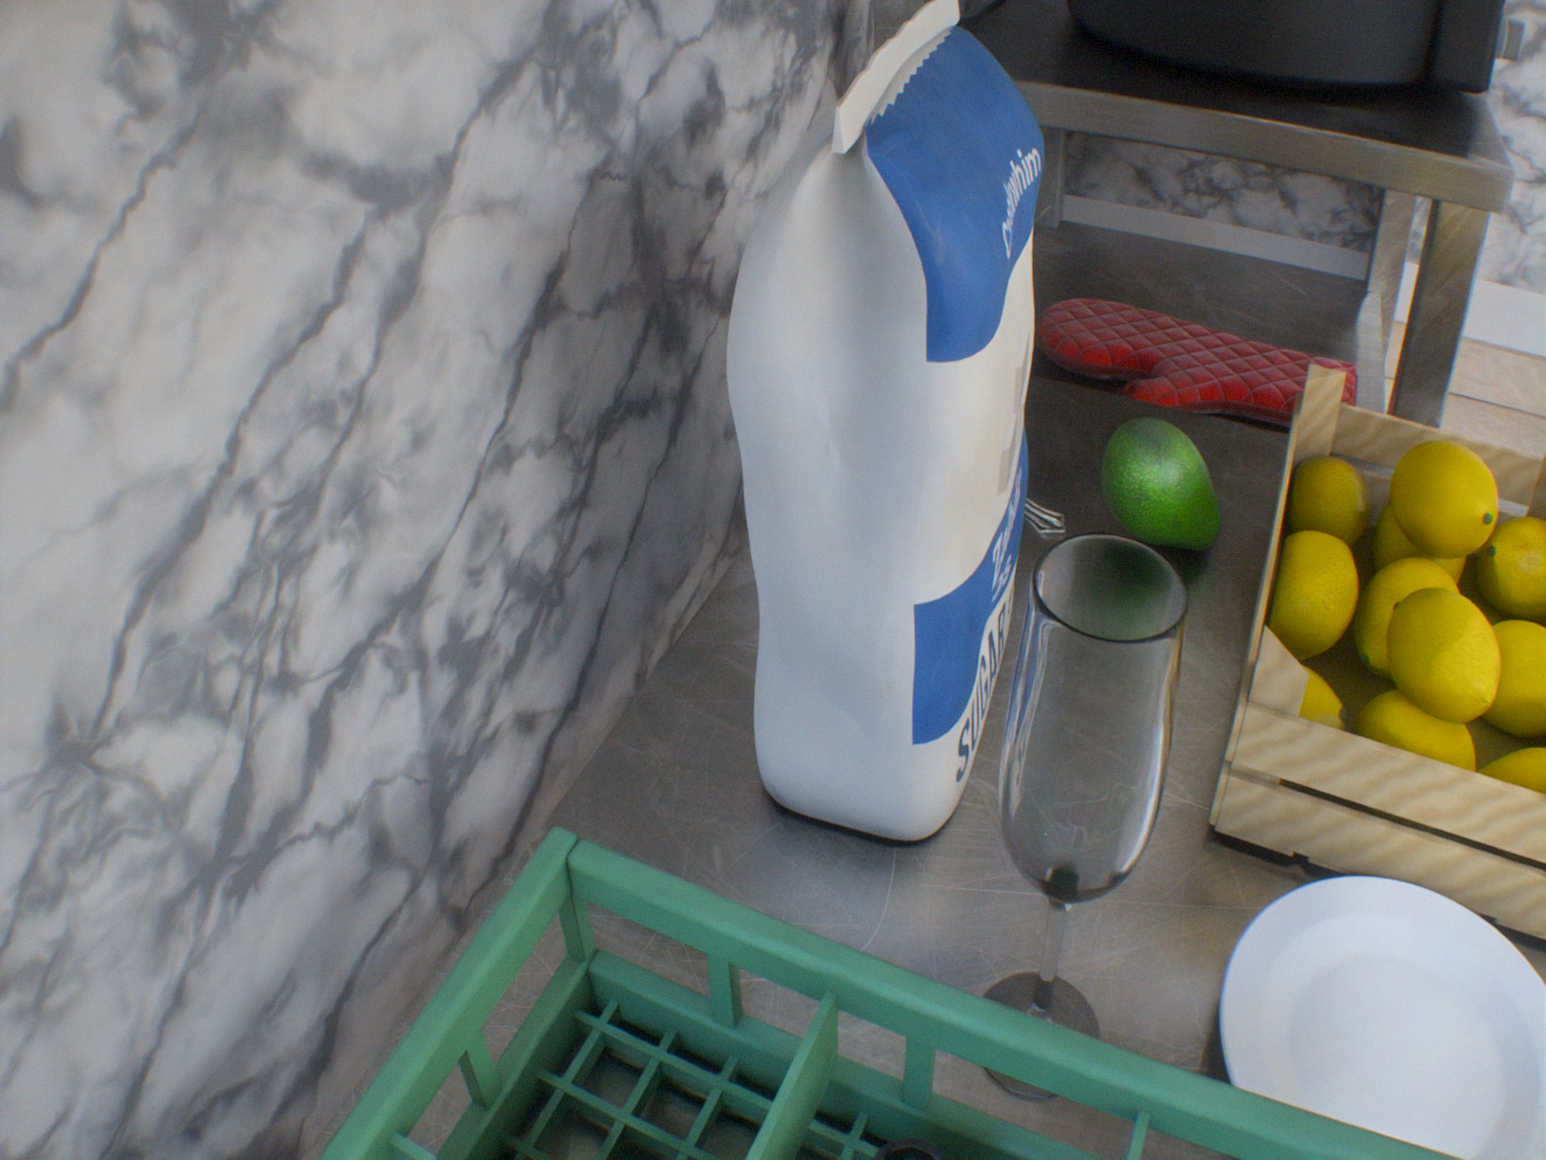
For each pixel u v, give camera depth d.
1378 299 1.189
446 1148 0.421
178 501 0.384
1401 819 0.510
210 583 0.404
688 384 0.727
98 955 0.380
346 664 0.484
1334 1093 0.434
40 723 0.344
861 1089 0.436
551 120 0.540
